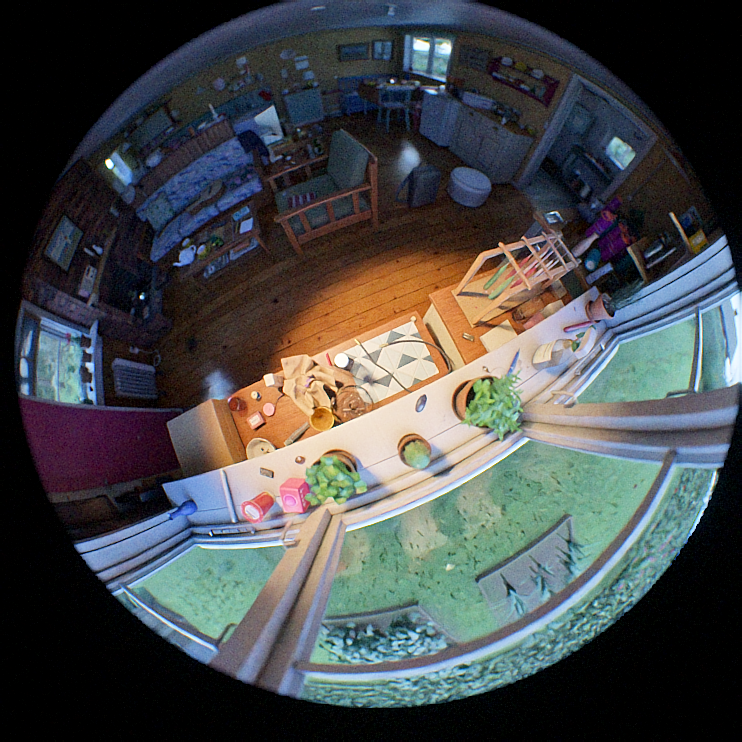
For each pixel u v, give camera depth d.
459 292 0.798
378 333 0.867
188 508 0.443
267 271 1.755
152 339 1.550
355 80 1.889
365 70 1.692
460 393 0.543
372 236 1.819
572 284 0.860
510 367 0.594
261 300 1.697
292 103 1.908
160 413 1.164
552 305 0.735
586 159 1.349
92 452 0.371
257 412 0.777
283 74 1.287
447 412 0.579
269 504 0.472
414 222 1.859
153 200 1.198
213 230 1.362
